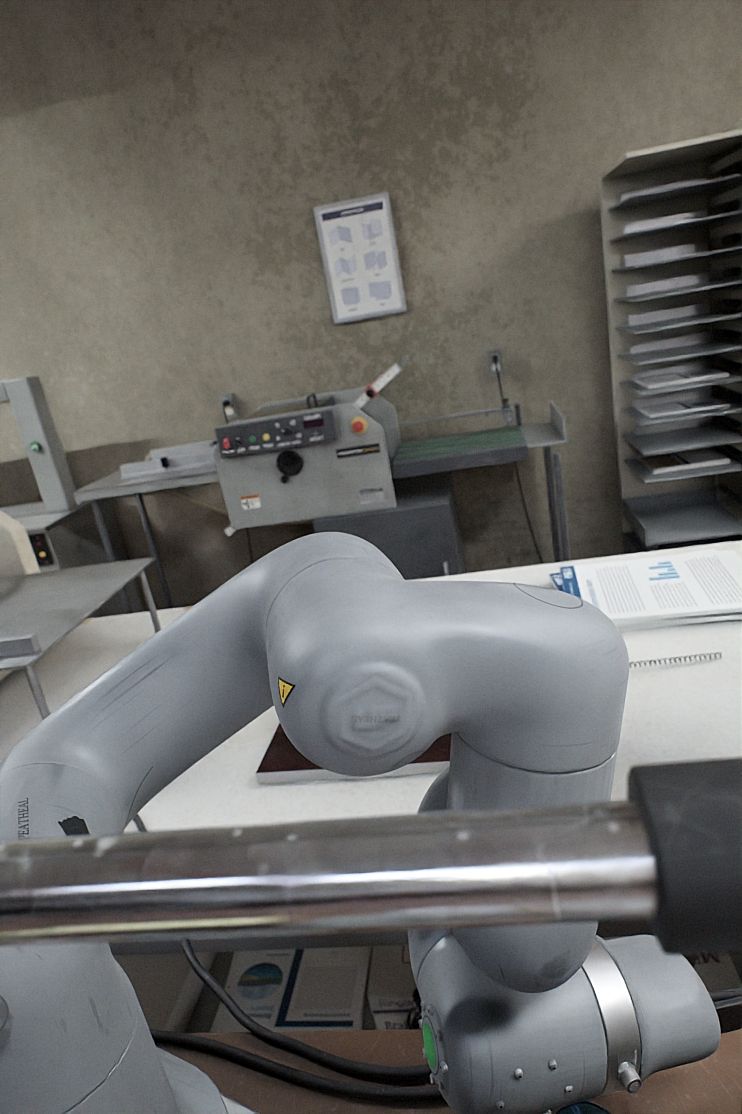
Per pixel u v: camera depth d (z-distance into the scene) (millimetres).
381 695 275
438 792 398
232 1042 522
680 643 952
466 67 2692
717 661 895
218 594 404
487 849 110
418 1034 504
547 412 3086
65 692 1137
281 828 121
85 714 398
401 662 278
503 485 3215
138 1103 336
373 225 2898
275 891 114
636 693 859
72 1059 305
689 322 2446
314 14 2688
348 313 3024
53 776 369
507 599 305
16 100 2900
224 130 2854
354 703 273
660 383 2591
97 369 3239
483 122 2747
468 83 2709
